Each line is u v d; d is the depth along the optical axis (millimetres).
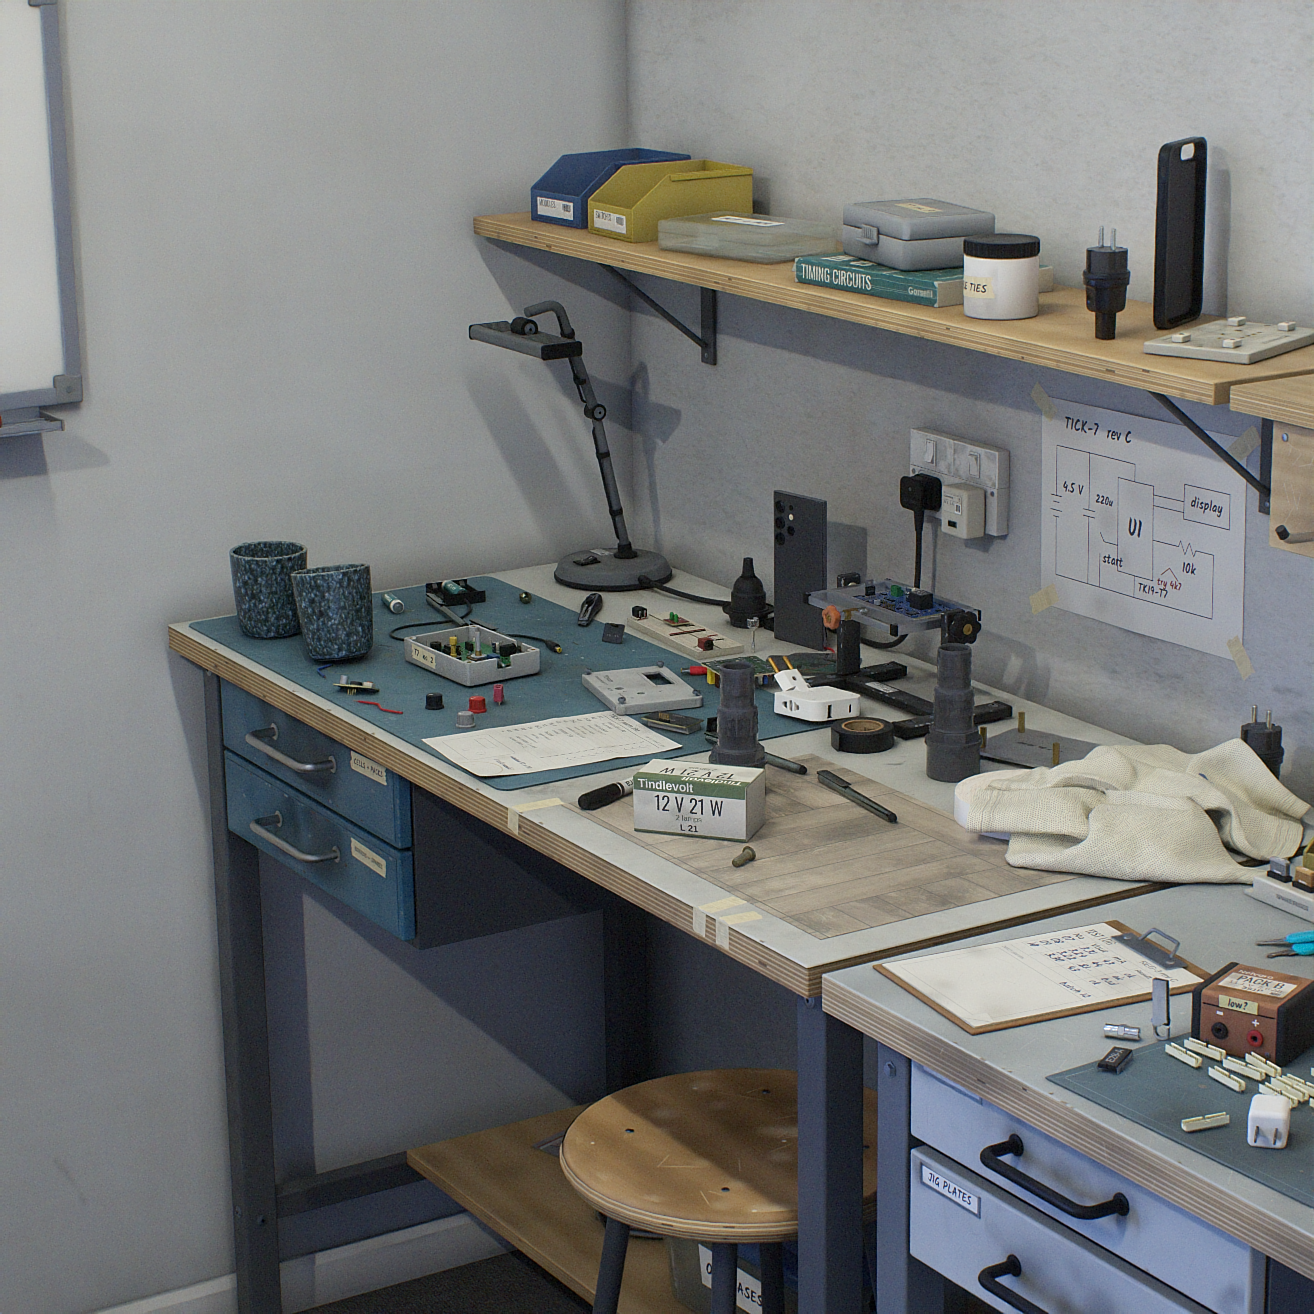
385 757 3077
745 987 3774
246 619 3426
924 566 3327
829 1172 2560
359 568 3309
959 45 3139
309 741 3294
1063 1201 2224
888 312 2934
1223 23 2808
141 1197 3676
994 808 2747
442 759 3004
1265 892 2593
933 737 2919
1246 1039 2273
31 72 3294
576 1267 3458
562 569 3652
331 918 3728
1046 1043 2318
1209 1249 2151
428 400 3643
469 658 3269
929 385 3269
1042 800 2744
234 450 3527
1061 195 3039
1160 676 3023
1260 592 2883
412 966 3803
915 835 2773
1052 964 2459
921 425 3292
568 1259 3477
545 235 3461
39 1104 3580
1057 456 3104
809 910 2594
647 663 3318
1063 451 3095
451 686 3245
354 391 3590
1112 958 2469
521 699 3195
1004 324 2844
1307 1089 2209
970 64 3128
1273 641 2878
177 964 3633
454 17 3552
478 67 3582
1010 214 3111
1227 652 2933
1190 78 2857
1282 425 2510
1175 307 2831
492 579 3675
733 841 2764
